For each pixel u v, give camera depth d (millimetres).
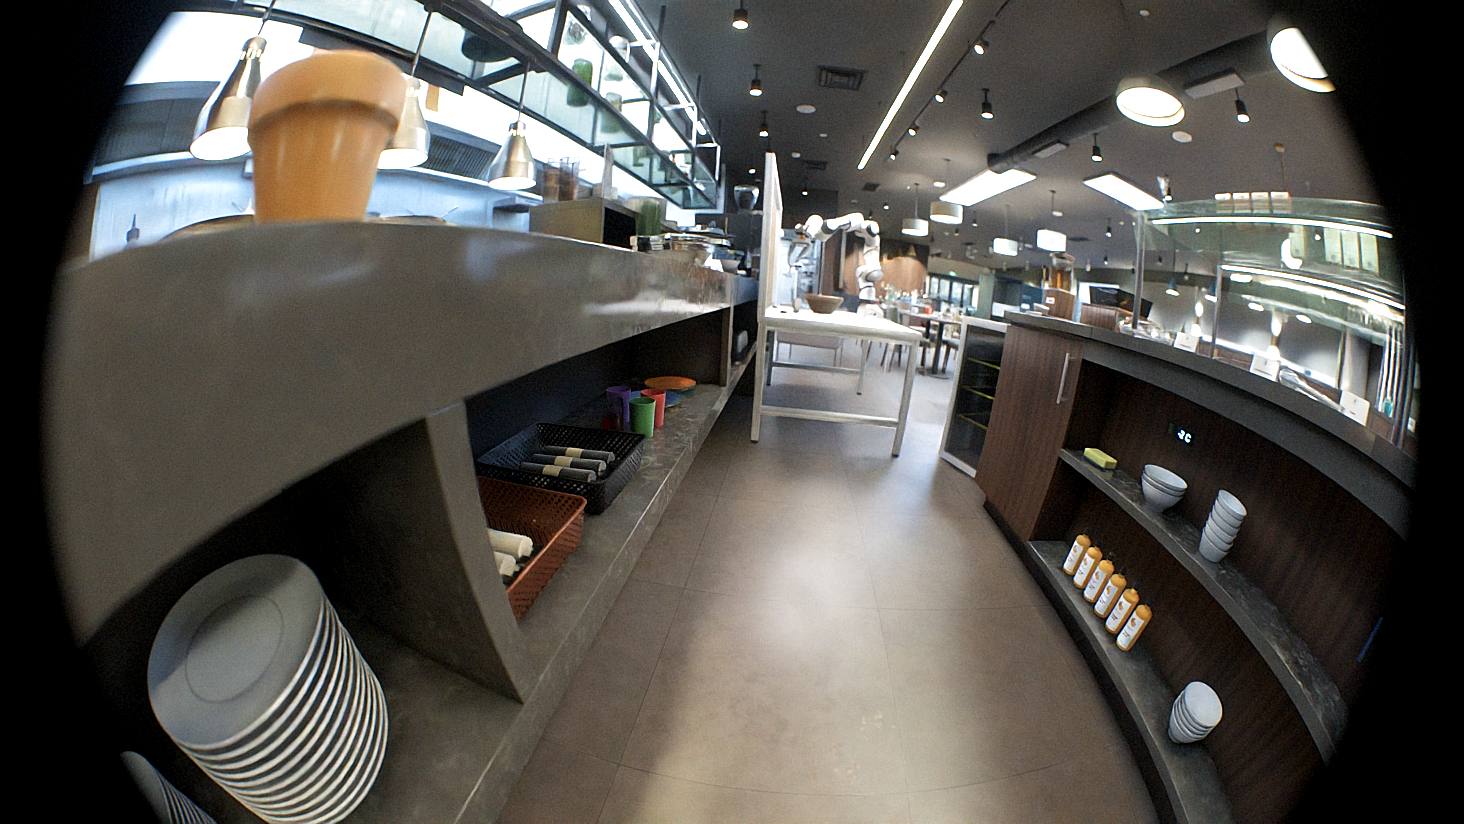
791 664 916
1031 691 725
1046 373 1185
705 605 1117
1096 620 766
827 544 1432
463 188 3263
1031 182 3962
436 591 292
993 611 1043
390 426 193
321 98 99
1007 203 5244
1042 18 1054
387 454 247
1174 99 500
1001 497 1450
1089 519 1037
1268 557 264
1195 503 557
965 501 1746
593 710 741
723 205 6108
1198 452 566
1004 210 5694
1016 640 910
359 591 344
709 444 2293
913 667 880
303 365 125
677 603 1116
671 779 602
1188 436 608
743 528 1517
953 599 1120
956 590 1160
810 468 2055
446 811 190
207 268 56
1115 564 853
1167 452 694
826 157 5089
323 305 132
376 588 326
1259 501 327
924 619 1048
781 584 1220
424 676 330
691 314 949
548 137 2912
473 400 796
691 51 2439
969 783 531
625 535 670
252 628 155
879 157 4706
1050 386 1158
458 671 344
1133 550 782
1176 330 4816
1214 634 371
